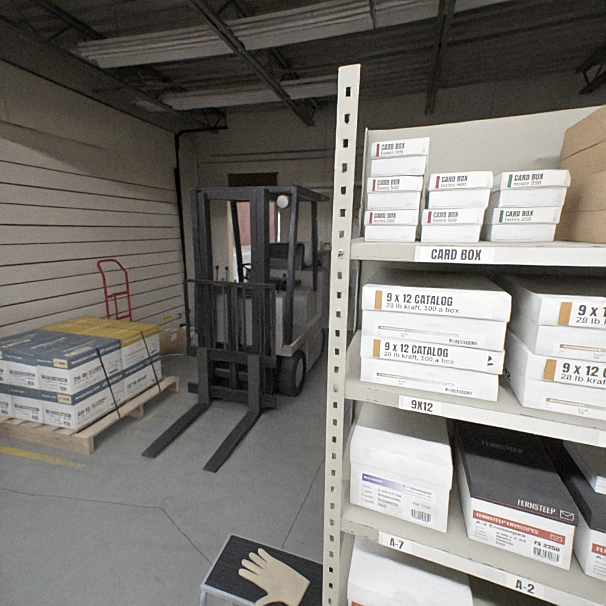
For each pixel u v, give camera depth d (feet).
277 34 8.901
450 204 2.148
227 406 10.505
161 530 6.423
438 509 2.368
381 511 2.517
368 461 2.470
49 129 11.340
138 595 5.405
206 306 10.006
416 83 14.146
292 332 10.250
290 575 3.915
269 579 3.874
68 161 12.228
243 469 7.876
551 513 2.156
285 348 10.085
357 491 2.554
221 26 8.315
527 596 3.040
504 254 1.835
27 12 10.257
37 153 11.302
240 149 18.106
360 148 16.216
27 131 11.023
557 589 2.097
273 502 6.988
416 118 15.353
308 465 8.010
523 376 2.058
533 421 1.950
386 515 2.498
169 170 16.955
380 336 2.213
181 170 17.947
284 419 9.825
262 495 7.157
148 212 15.753
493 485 2.247
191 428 9.410
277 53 11.451
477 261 1.877
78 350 8.807
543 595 2.120
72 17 10.230
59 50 9.902
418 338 2.139
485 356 2.045
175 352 14.874
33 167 11.174
